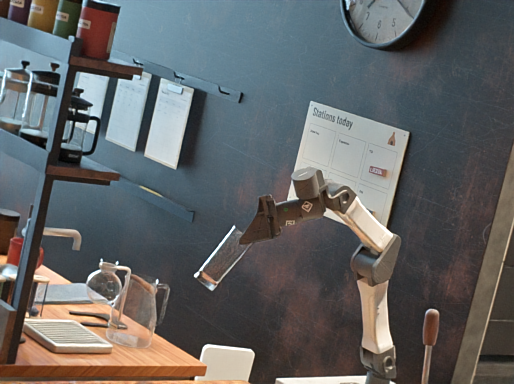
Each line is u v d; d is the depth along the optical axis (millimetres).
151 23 5529
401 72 4408
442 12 4291
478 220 4104
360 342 4447
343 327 4514
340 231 4565
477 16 4177
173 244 5284
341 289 4537
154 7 5523
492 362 4300
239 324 4933
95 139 3191
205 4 5258
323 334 4586
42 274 3998
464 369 4160
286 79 4848
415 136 4335
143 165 5487
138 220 5481
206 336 5076
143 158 5491
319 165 4664
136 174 5519
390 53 4454
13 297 3262
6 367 3088
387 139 4422
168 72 5398
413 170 4329
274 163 4859
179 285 5232
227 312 4992
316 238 4654
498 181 4057
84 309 3718
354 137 4543
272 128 4884
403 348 4297
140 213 5474
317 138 4684
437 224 4230
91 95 5767
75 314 3636
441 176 4235
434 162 4262
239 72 5059
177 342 5210
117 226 5593
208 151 5163
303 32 4798
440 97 4266
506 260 4213
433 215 4247
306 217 3178
